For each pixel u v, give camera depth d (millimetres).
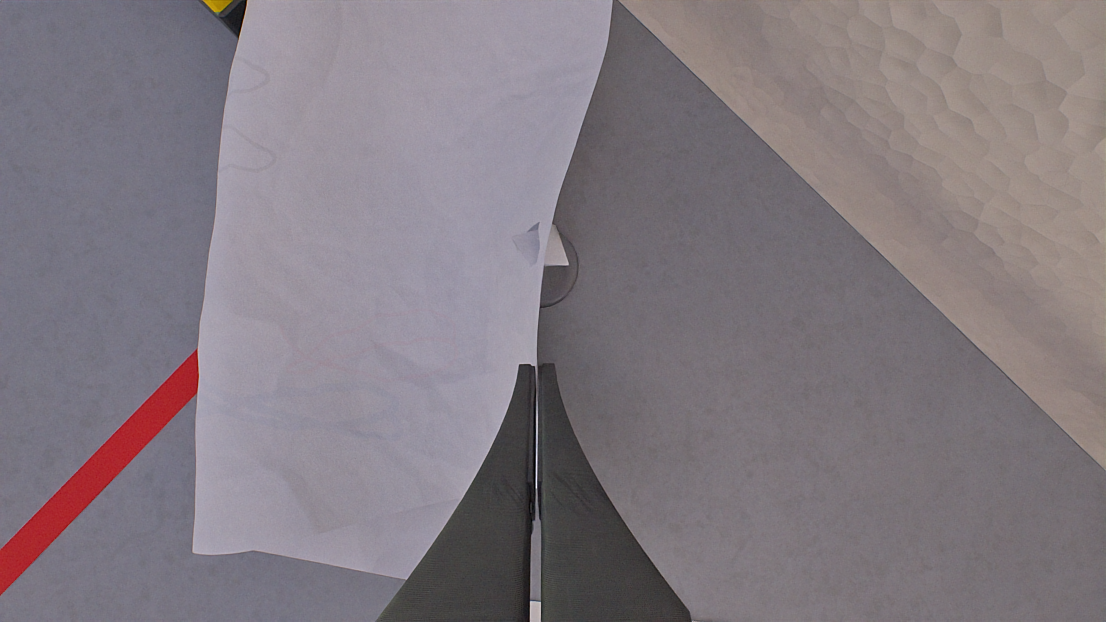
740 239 250
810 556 244
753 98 329
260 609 232
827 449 247
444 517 236
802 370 248
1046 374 324
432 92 238
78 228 236
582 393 243
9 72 238
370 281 233
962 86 226
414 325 238
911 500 248
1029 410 253
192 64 242
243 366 211
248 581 232
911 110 253
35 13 240
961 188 266
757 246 250
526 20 236
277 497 212
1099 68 185
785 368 248
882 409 249
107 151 238
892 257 347
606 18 218
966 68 219
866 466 248
